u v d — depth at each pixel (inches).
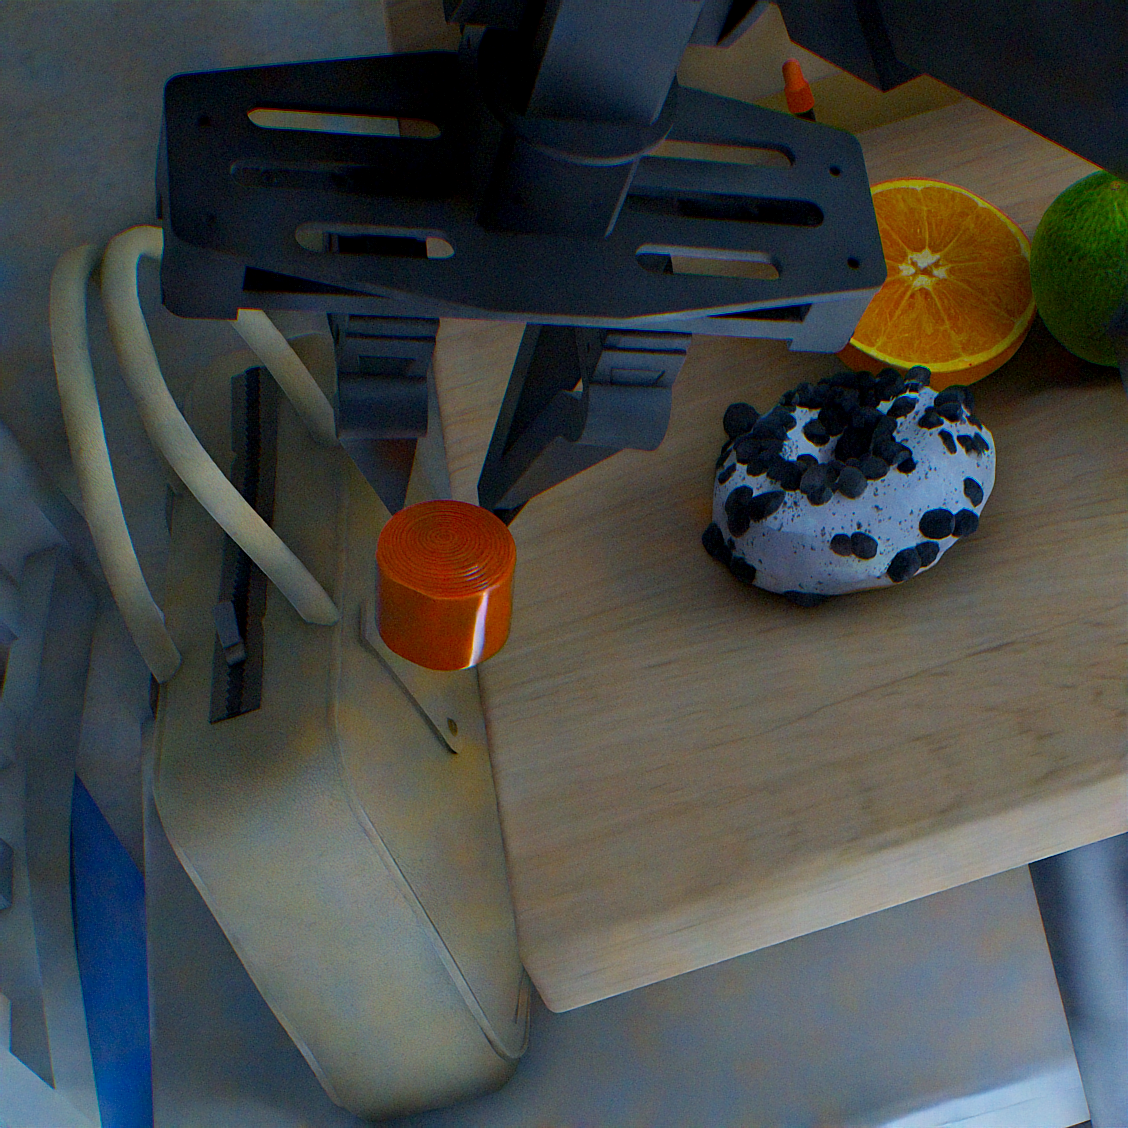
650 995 36.96
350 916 32.41
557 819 23.80
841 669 23.93
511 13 15.36
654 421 18.94
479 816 34.82
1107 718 22.56
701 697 24.25
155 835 42.39
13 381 43.33
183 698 31.74
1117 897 25.72
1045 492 24.65
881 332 25.09
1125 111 7.51
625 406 18.79
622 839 23.39
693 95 18.09
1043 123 8.33
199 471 29.50
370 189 17.48
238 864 31.39
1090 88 7.70
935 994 35.44
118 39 38.17
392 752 32.16
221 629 31.92
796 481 23.82
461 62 17.26
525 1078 36.68
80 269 29.46
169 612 33.44
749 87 28.88
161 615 43.92
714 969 36.91
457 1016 34.52
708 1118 35.26
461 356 29.02
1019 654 23.37
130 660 43.14
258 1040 38.72
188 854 31.42
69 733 39.30
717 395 27.13
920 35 9.15
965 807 22.41
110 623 42.32
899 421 24.13
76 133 39.44
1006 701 23.05
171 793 30.90
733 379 27.22
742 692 24.13
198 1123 38.03
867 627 24.19
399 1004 33.97
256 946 32.78
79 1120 32.88
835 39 9.99
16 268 41.37
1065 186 27.73
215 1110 38.09
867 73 9.79
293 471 34.34
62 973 35.42
